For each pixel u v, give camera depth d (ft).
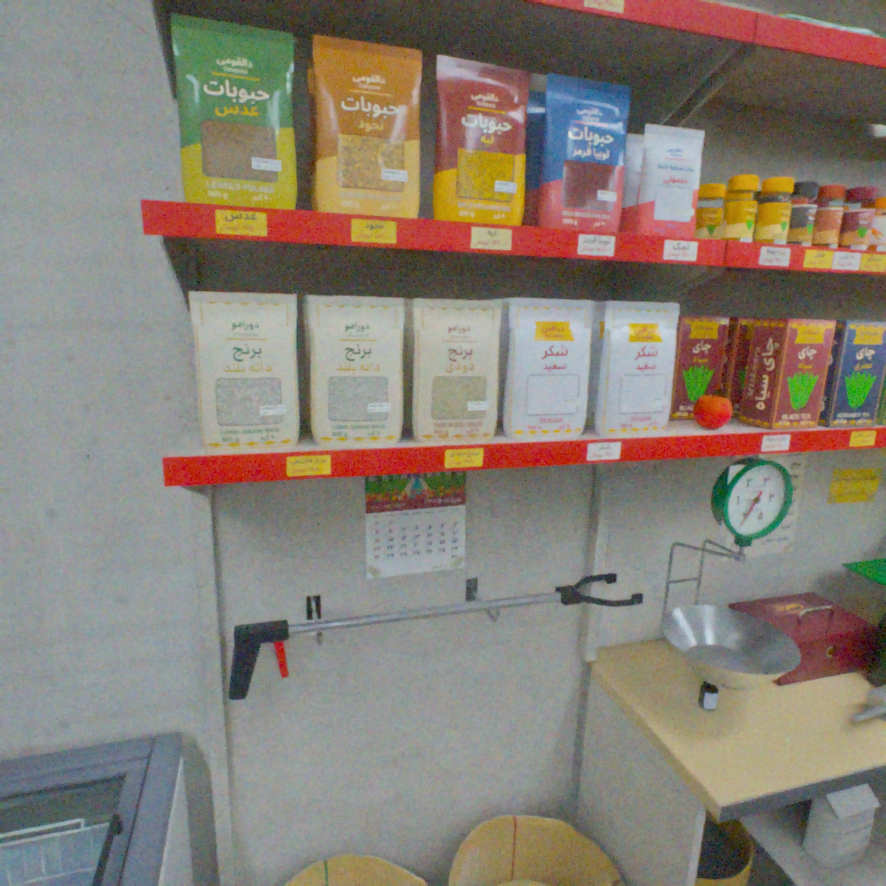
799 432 3.323
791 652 3.649
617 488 4.232
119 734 3.608
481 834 4.162
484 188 2.615
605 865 3.997
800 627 4.203
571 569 4.208
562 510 4.073
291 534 3.566
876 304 4.444
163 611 3.512
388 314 2.687
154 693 3.612
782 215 3.050
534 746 4.487
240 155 2.304
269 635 3.293
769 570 4.843
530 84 3.358
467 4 2.516
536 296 3.661
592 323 3.267
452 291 3.504
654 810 3.652
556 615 4.264
